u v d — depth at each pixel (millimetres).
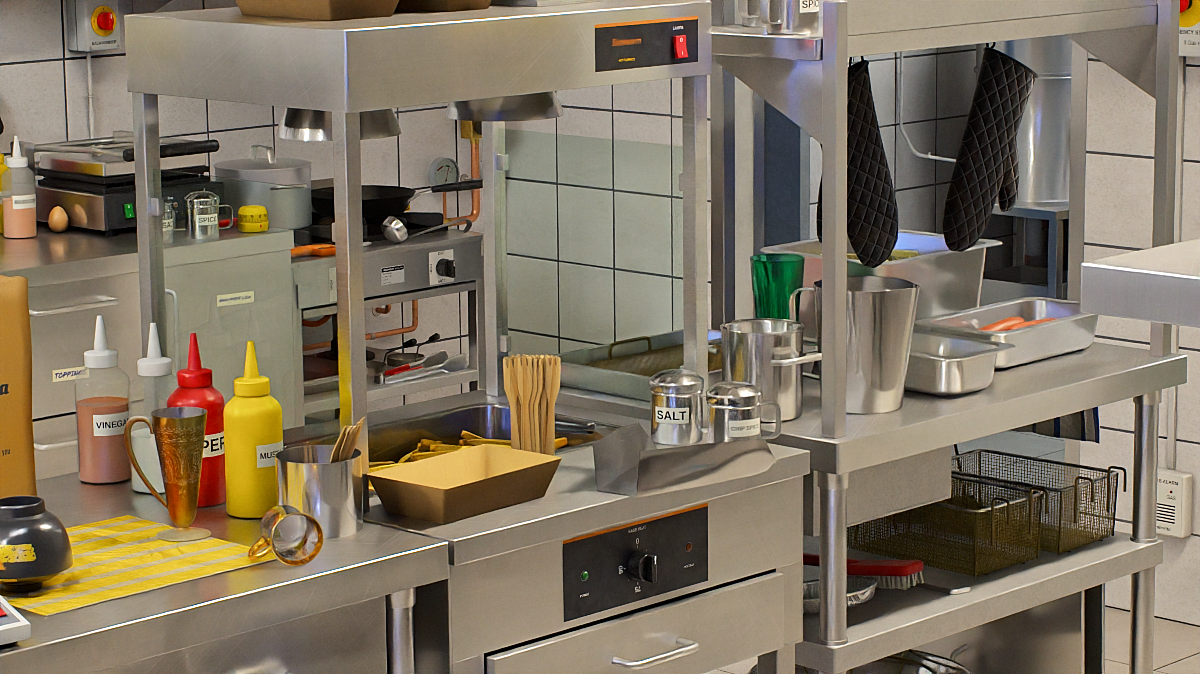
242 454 3554
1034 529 4481
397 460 4111
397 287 6561
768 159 8562
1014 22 4213
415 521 3547
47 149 6358
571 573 3622
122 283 5955
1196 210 6137
